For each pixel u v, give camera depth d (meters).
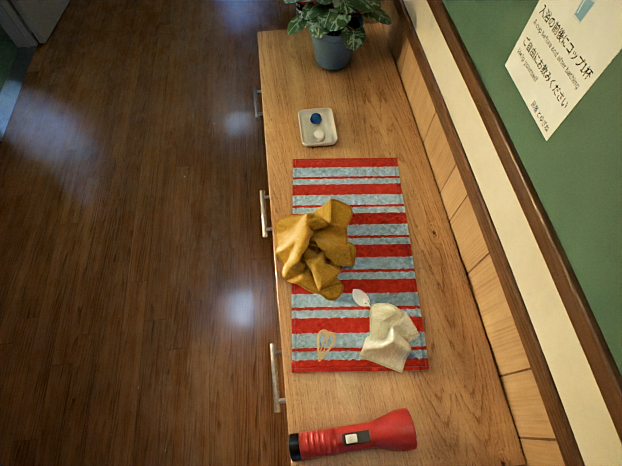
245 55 2.245
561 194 0.454
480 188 0.670
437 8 0.711
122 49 2.292
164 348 1.444
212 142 1.926
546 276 0.515
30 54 2.291
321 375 0.668
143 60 2.239
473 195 0.684
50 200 1.773
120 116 2.023
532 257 0.542
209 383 1.383
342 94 0.998
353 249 0.776
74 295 1.548
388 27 1.086
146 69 2.200
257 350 1.436
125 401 1.355
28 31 2.249
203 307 1.518
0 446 1.286
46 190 1.800
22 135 1.972
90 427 1.315
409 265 0.761
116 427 1.315
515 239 0.579
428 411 0.638
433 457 0.605
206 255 1.627
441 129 0.806
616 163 0.371
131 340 1.459
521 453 0.605
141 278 1.580
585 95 0.400
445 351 0.684
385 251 0.776
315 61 1.061
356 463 0.603
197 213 1.727
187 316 1.502
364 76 1.030
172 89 2.115
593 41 0.381
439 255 0.775
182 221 1.708
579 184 0.423
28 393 1.369
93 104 2.071
